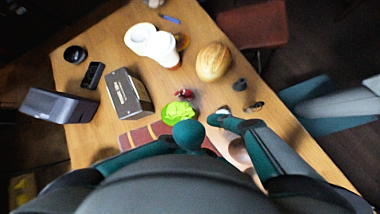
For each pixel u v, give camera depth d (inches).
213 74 12.78
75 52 20.59
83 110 16.77
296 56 45.00
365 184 34.57
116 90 14.84
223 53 12.07
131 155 2.69
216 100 14.34
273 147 2.47
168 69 16.63
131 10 21.06
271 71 46.45
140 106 13.55
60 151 69.69
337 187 5.49
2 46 88.94
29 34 86.86
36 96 15.14
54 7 75.09
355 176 35.40
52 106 14.84
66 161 67.11
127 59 19.33
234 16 26.56
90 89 19.68
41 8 78.72
